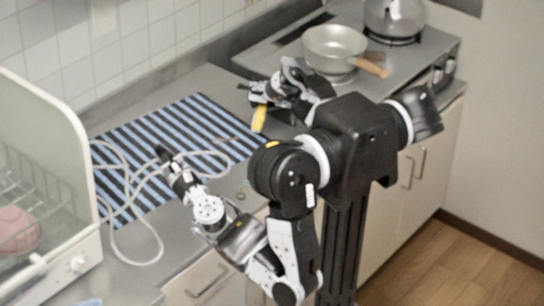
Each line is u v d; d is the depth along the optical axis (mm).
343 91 2270
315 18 2629
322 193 1454
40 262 1479
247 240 1478
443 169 2830
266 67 2363
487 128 2713
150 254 1741
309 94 1748
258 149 1380
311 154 1354
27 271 1459
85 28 1973
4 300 1482
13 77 1559
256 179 1370
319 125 1426
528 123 2593
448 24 2623
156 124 2124
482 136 2742
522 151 2659
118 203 1867
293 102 1804
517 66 2522
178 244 1768
